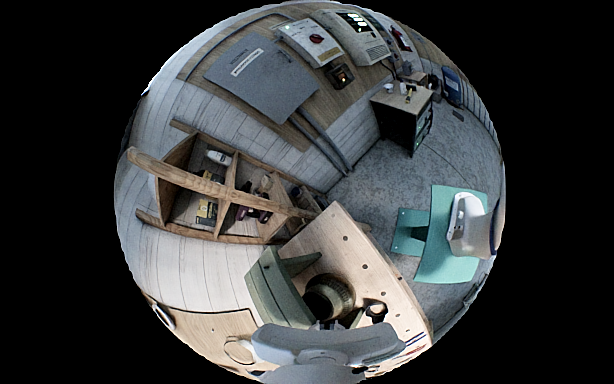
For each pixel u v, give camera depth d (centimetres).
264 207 48.2
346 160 116.8
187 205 44.7
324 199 137.5
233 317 21.8
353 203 126.7
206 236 42.0
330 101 68.0
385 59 39.4
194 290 19.4
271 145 77.4
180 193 43.4
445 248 15.9
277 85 40.2
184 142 27.7
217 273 35.8
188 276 21.9
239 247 57.9
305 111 63.7
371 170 122.7
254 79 32.7
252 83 33.9
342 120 86.7
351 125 94.2
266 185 79.7
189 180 23.1
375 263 27.1
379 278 24.5
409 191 89.5
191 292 17.3
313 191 128.9
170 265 16.6
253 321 25.9
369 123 100.3
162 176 15.1
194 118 35.0
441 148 66.6
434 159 73.4
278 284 20.0
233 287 36.3
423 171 81.9
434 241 19.8
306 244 44.7
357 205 123.0
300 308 15.0
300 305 15.6
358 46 24.8
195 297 17.0
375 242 79.6
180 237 30.6
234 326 17.8
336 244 37.1
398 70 50.7
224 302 26.3
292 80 40.8
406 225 82.8
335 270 33.9
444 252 15.7
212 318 14.2
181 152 28.9
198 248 36.5
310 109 67.9
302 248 45.3
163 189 19.7
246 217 80.8
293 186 117.8
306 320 13.1
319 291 22.7
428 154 79.0
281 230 100.2
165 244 20.1
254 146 71.5
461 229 10.8
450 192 18.9
